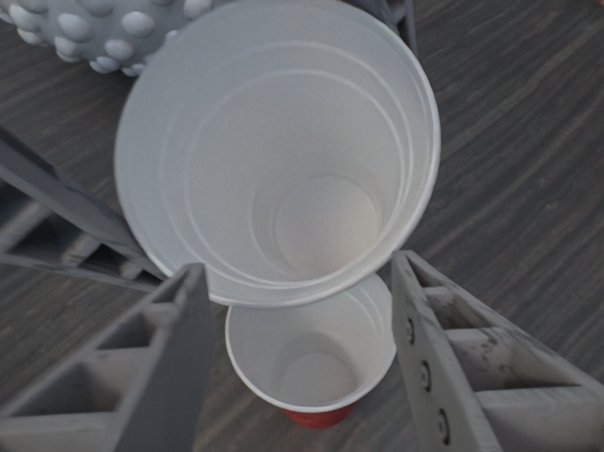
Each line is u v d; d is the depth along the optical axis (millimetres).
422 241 377
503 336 67
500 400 55
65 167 440
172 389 72
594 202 388
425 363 70
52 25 386
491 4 540
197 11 381
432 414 68
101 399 70
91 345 71
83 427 55
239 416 312
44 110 483
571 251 365
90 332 350
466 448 53
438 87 471
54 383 63
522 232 376
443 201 396
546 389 56
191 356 83
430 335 68
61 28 376
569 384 58
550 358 61
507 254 366
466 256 367
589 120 437
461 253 369
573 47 493
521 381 67
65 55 411
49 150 453
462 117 447
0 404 325
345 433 303
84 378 68
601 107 445
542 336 330
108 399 70
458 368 60
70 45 403
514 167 412
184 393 78
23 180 92
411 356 82
